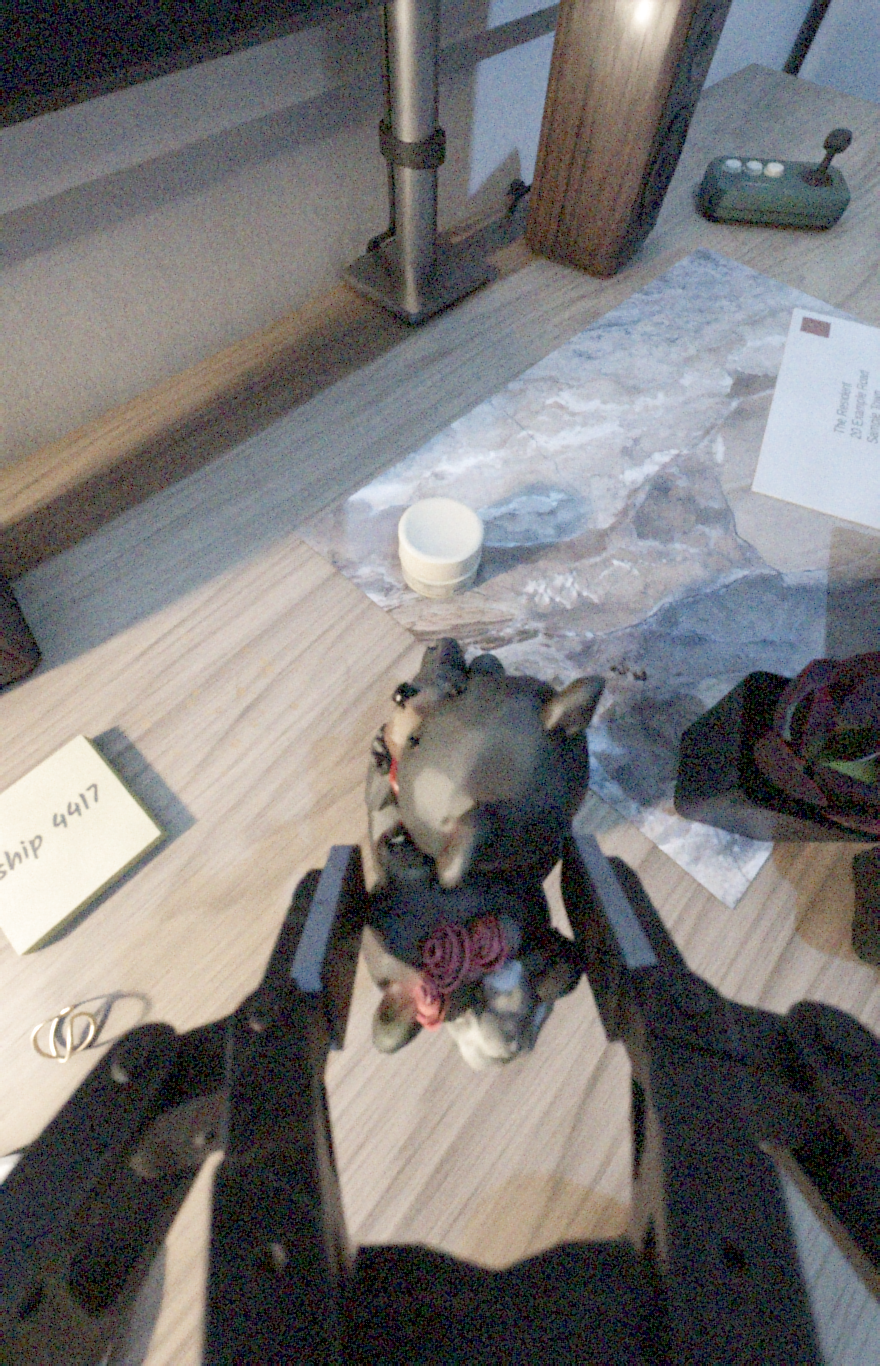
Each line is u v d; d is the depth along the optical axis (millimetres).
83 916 222
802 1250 181
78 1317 54
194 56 137
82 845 226
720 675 274
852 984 216
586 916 97
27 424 337
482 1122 194
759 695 206
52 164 261
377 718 262
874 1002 213
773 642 283
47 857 224
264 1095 63
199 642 279
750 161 461
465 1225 182
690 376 377
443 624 285
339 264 423
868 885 221
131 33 125
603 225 396
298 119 335
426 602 291
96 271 311
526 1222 183
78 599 289
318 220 387
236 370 373
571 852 106
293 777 249
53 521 312
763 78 608
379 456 339
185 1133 68
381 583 296
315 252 402
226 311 382
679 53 311
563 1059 203
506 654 277
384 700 266
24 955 215
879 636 286
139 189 300
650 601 293
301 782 248
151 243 321
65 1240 52
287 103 316
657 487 330
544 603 292
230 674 271
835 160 524
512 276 429
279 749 254
